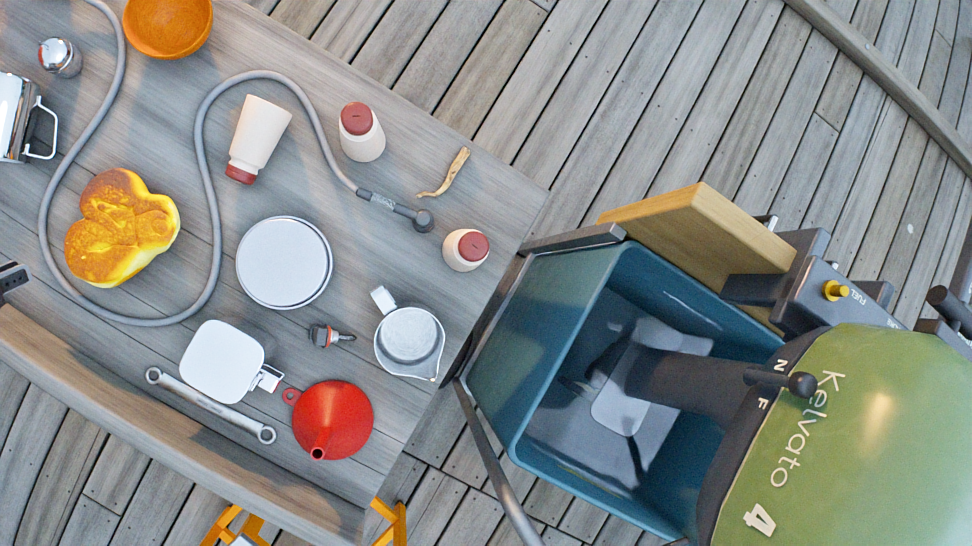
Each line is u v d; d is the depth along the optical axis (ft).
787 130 5.617
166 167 2.103
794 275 2.074
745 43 5.538
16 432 4.215
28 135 1.894
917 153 5.991
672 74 5.368
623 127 5.263
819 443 1.384
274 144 2.088
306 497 2.049
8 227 1.976
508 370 3.425
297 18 4.716
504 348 3.826
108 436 4.425
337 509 2.101
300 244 2.101
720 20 5.486
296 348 2.191
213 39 2.139
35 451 4.247
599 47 5.229
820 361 1.570
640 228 2.644
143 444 1.777
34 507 4.221
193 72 2.124
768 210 5.597
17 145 1.837
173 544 4.463
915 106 5.775
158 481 4.456
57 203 2.018
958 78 6.200
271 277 2.080
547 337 3.066
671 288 3.205
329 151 2.167
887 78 5.688
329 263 2.208
